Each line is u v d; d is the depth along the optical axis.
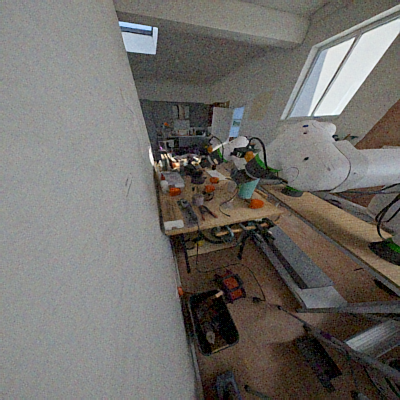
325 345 0.768
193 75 4.093
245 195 0.850
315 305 0.838
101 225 0.118
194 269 1.174
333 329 0.828
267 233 0.782
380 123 1.564
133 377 0.111
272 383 0.655
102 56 0.285
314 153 0.244
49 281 0.062
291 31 1.962
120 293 0.123
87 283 0.085
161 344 0.210
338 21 1.691
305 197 0.995
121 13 1.533
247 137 3.619
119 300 0.118
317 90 2.169
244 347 0.761
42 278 0.059
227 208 0.777
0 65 0.063
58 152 0.087
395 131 1.481
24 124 0.068
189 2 1.570
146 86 4.584
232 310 0.913
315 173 0.235
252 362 0.713
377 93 1.536
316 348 0.754
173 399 0.204
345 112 1.817
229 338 0.645
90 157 0.128
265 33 1.912
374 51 1.577
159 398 0.153
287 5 1.712
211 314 0.876
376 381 0.633
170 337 0.286
